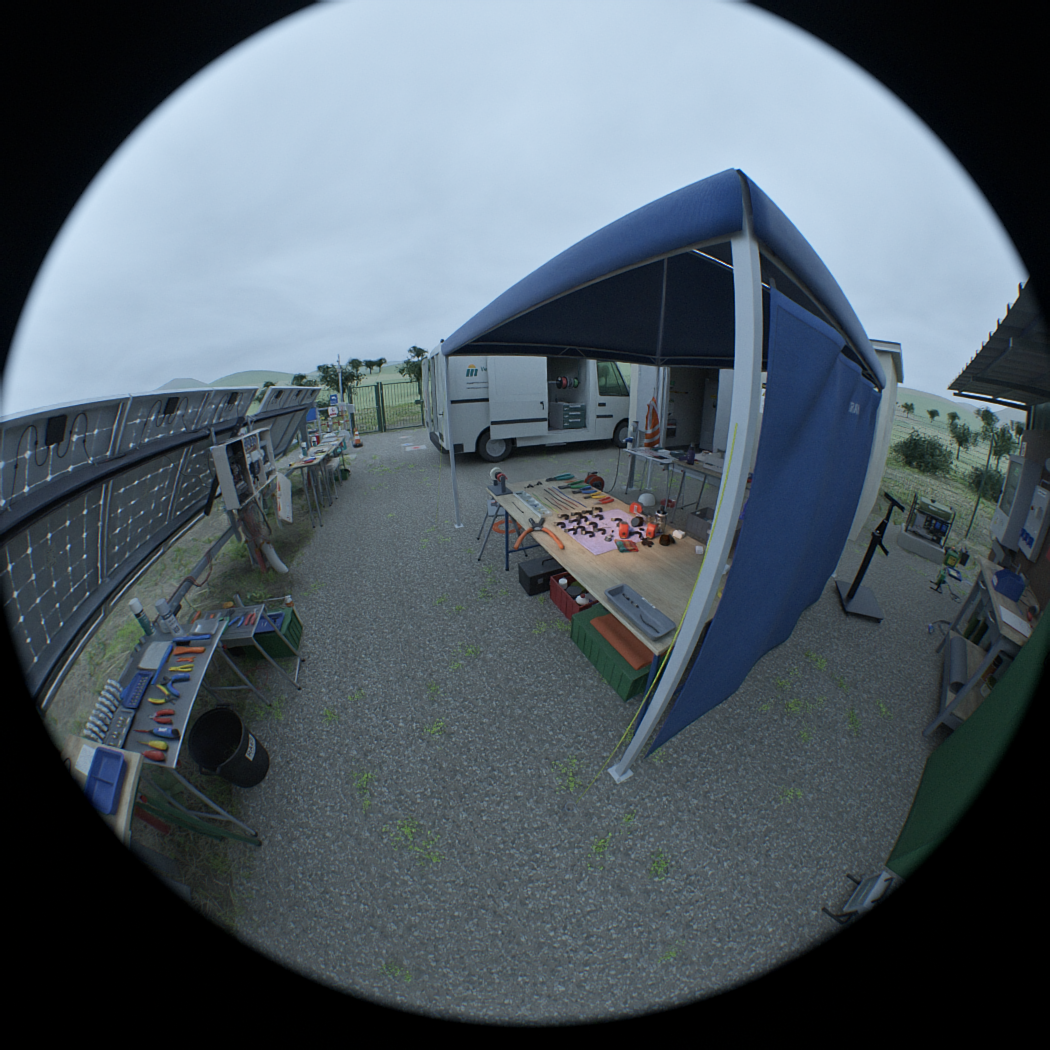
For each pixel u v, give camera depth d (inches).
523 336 121.10
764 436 22.79
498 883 21.22
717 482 186.65
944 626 40.24
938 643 36.68
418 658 67.49
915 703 26.85
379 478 211.10
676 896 15.79
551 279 35.26
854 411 40.25
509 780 39.92
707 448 281.58
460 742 47.09
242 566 94.06
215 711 30.43
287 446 183.18
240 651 54.88
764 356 101.97
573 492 88.26
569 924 14.11
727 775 34.86
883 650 46.91
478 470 225.53
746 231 13.42
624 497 171.60
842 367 31.39
